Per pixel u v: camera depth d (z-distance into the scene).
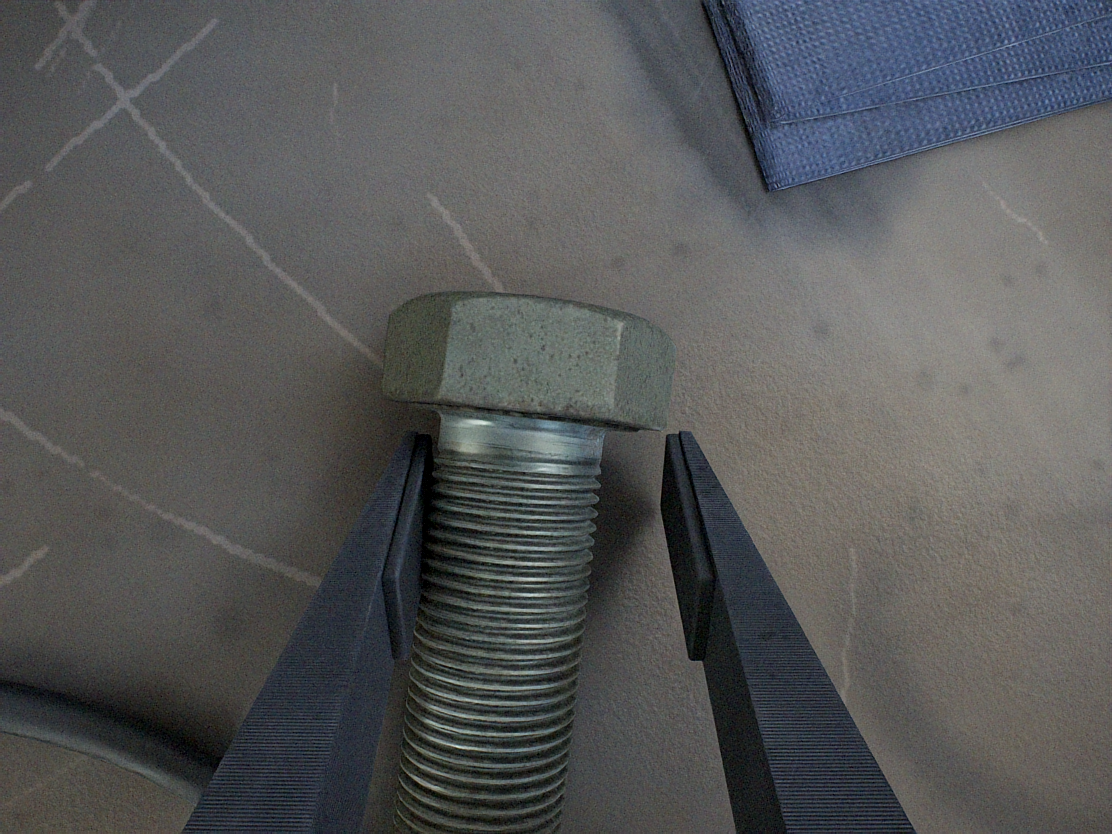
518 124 0.141
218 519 0.132
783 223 0.141
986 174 0.144
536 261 0.138
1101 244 0.143
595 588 0.133
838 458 0.137
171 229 0.136
